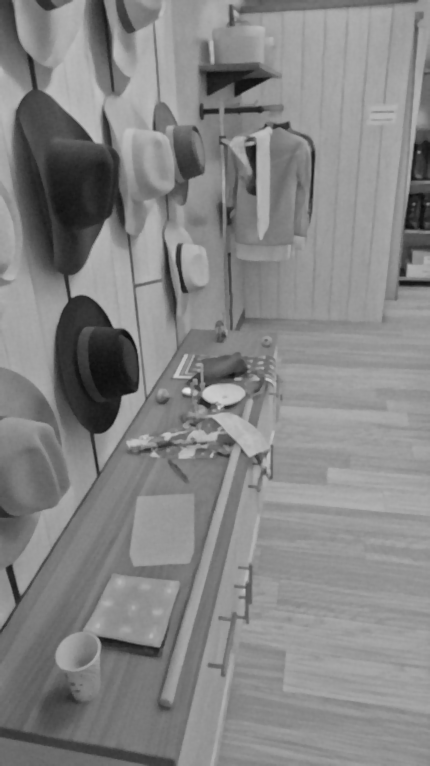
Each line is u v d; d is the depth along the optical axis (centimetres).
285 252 341.0
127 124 166.2
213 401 202.7
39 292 124.7
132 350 146.7
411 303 489.9
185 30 240.3
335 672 175.5
